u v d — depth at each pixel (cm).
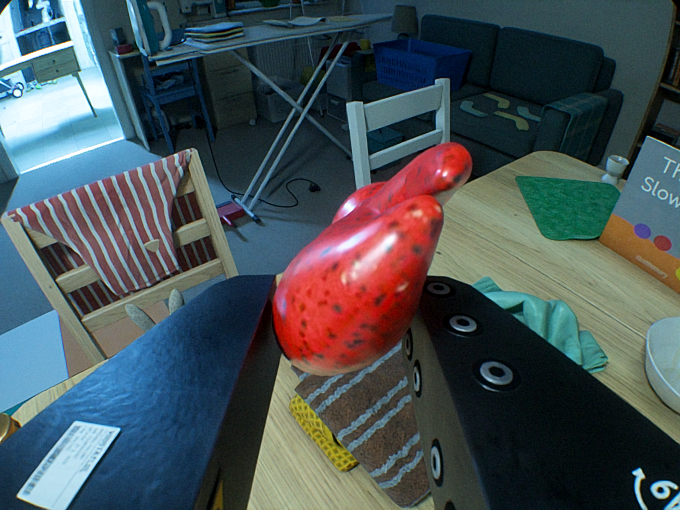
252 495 36.0
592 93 179.5
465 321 7.5
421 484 33.3
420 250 5.5
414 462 34.1
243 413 6.3
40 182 254.9
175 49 146.1
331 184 231.9
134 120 283.0
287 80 331.4
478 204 75.0
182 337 7.1
